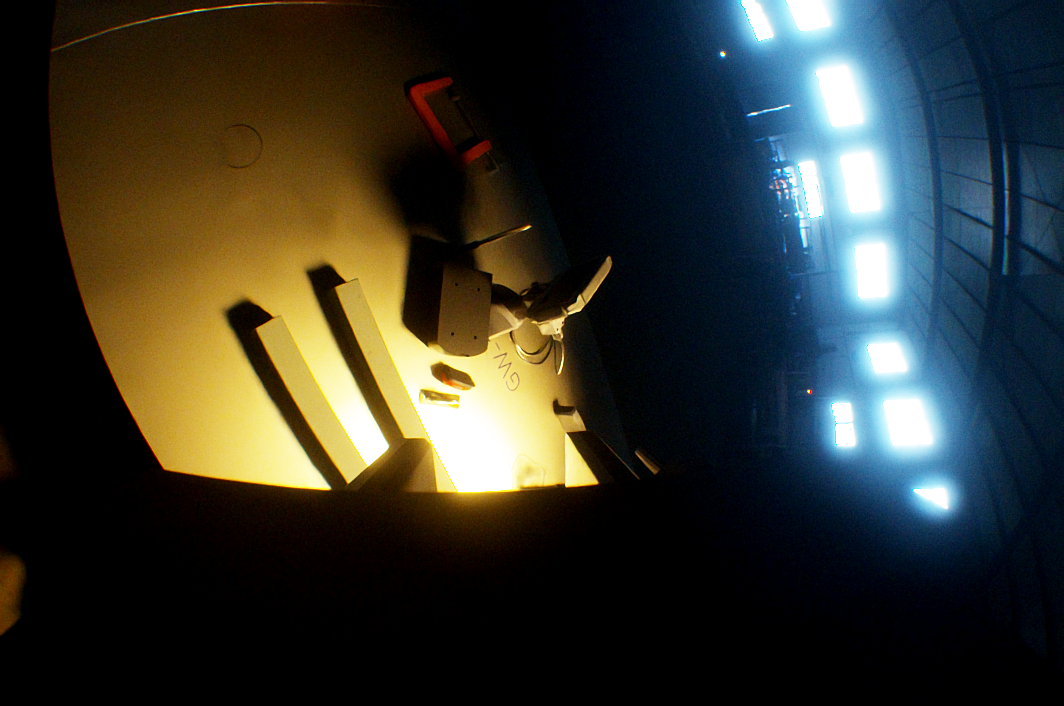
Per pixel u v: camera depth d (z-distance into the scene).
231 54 0.353
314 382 0.457
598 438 0.090
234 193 0.397
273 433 0.438
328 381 0.509
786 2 12.858
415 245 0.638
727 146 5.522
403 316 0.615
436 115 0.674
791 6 12.892
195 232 0.358
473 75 0.755
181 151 0.327
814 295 20.945
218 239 0.385
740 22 15.199
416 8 0.620
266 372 0.438
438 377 0.663
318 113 0.486
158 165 0.304
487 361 0.756
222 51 0.340
